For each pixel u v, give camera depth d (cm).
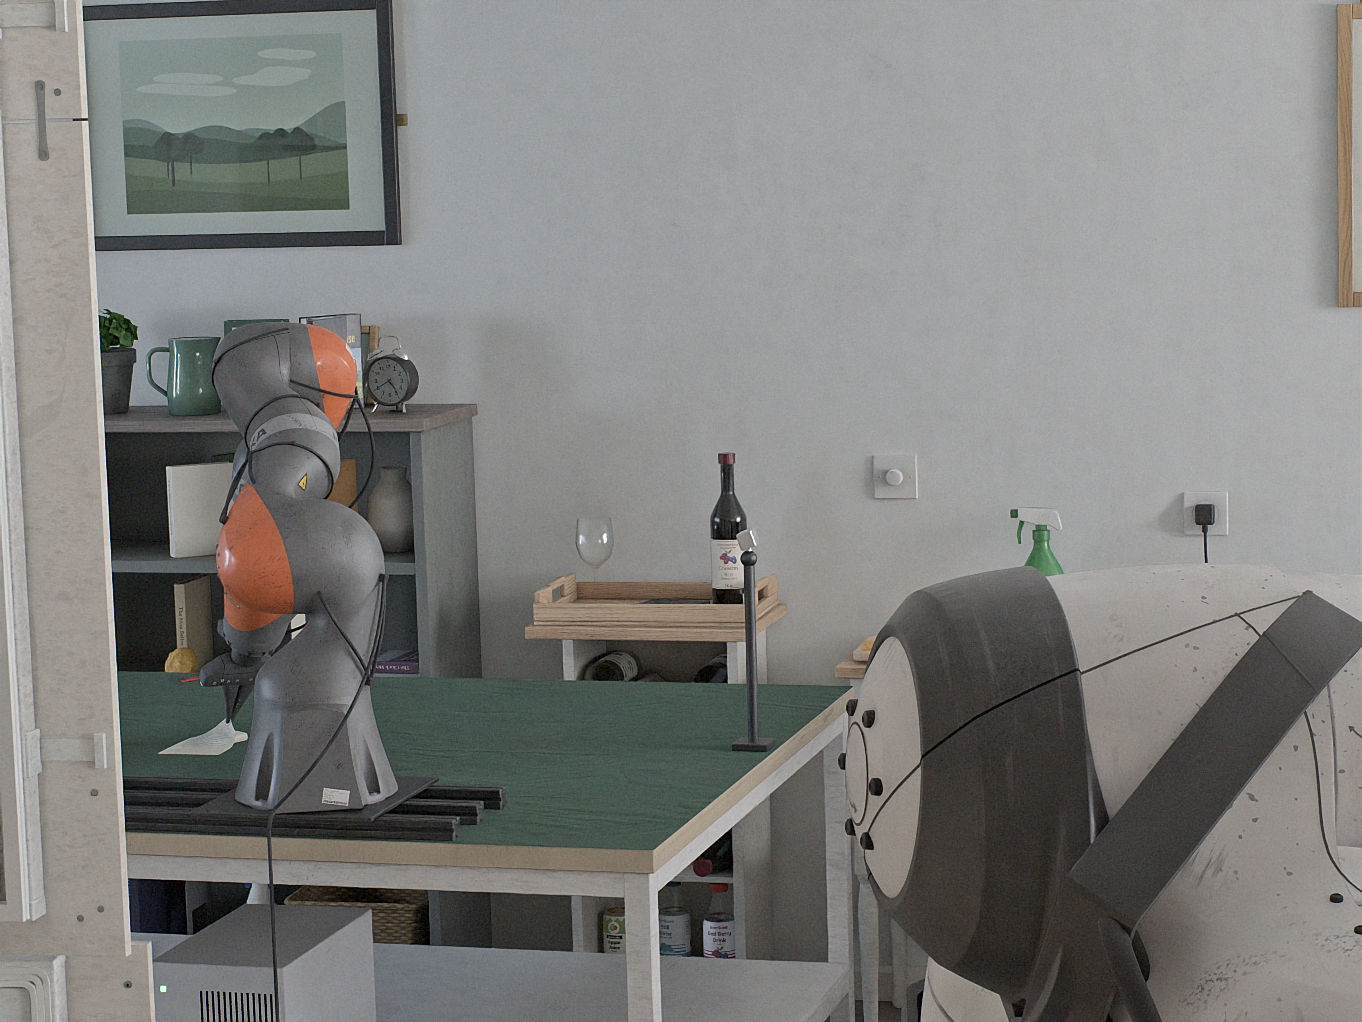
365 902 653.7
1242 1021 74.9
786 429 626.8
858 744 82.3
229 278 652.4
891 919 627.7
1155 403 607.9
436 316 642.1
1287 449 602.7
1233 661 80.0
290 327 499.0
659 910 643.2
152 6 647.0
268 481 474.1
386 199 639.5
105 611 339.0
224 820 469.0
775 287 623.7
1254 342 601.7
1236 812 78.7
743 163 622.2
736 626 600.9
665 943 628.5
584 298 633.8
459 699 572.7
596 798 485.8
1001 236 611.3
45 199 334.6
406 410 627.6
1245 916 77.7
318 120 642.3
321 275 647.2
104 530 338.1
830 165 617.9
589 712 556.4
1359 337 596.7
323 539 465.6
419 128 638.1
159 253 655.6
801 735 535.8
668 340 630.6
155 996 509.2
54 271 335.4
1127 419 609.6
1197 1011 76.2
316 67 641.0
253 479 474.8
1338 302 594.8
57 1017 347.5
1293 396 601.2
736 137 621.9
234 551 465.7
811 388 624.5
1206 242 601.6
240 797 471.9
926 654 80.5
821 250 620.5
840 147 617.0
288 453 478.8
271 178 646.4
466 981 571.9
